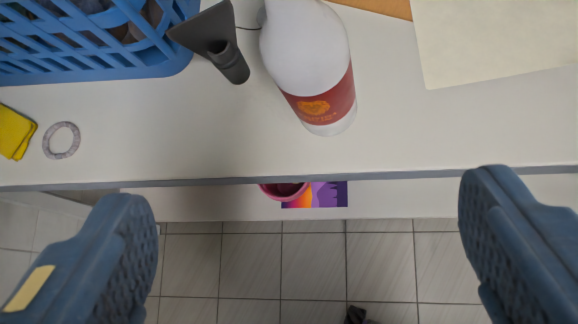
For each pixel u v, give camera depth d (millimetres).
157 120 627
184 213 1318
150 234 134
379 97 564
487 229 113
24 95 693
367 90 571
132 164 617
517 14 548
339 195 1229
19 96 694
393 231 1390
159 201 1347
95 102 659
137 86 651
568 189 1109
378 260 1375
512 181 111
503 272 104
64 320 85
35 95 688
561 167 501
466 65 549
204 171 590
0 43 531
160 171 604
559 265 85
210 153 595
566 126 506
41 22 475
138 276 122
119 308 109
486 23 554
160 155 611
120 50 543
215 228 1520
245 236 1489
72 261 99
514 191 108
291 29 365
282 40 377
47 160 650
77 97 669
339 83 439
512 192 107
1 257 1034
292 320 1383
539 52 532
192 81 632
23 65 604
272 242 1463
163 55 651
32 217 1128
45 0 663
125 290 113
